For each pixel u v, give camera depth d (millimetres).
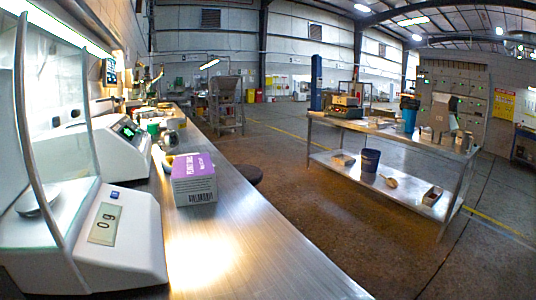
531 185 1713
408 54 19357
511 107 2841
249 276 236
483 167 2730
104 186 301
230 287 218
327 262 255
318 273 238
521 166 2556
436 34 4546
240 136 4791
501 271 756
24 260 106
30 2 176
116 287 173
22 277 102
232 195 434
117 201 282
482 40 10957
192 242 292
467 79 3731
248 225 339
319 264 253
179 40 10567
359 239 1529
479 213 1526
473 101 3702
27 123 102
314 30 14215
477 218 1461
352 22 15642
